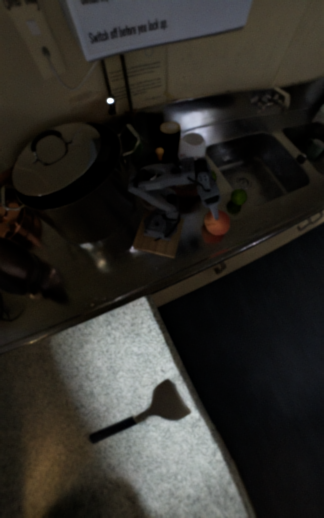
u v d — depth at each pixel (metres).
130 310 0.568
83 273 0.615
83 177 0.428
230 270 1.254
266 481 1.020
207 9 0.301
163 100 0.641
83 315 0.569
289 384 1.221
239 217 0.668
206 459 0.420
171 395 0.486
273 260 1.541
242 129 0.820
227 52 0.531
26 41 0.349
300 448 1.068
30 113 0.472
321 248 1.565
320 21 0.574
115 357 0.525
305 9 0.527
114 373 0.510
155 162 0.726
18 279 0.503
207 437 0.442
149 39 0.305
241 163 0.962
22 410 0.462
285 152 0.797
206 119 0.793
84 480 0.408
